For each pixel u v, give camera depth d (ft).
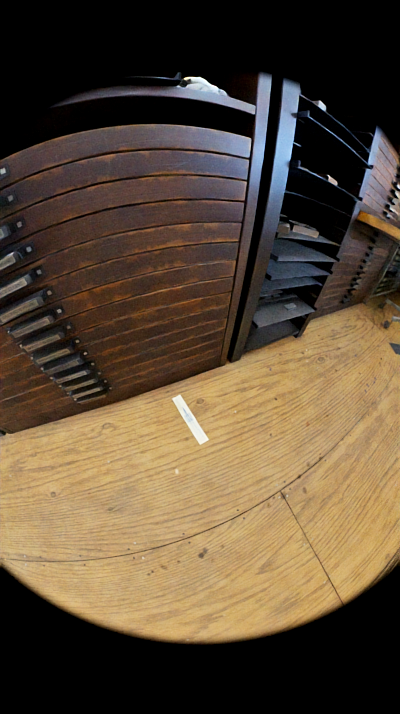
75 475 1.243
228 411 1.753
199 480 1.332
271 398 1.845
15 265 0.536
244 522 1.088
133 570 0.767
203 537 1.011
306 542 0.897
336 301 2.679
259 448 1.511
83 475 1.257
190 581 0.742
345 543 0.796
